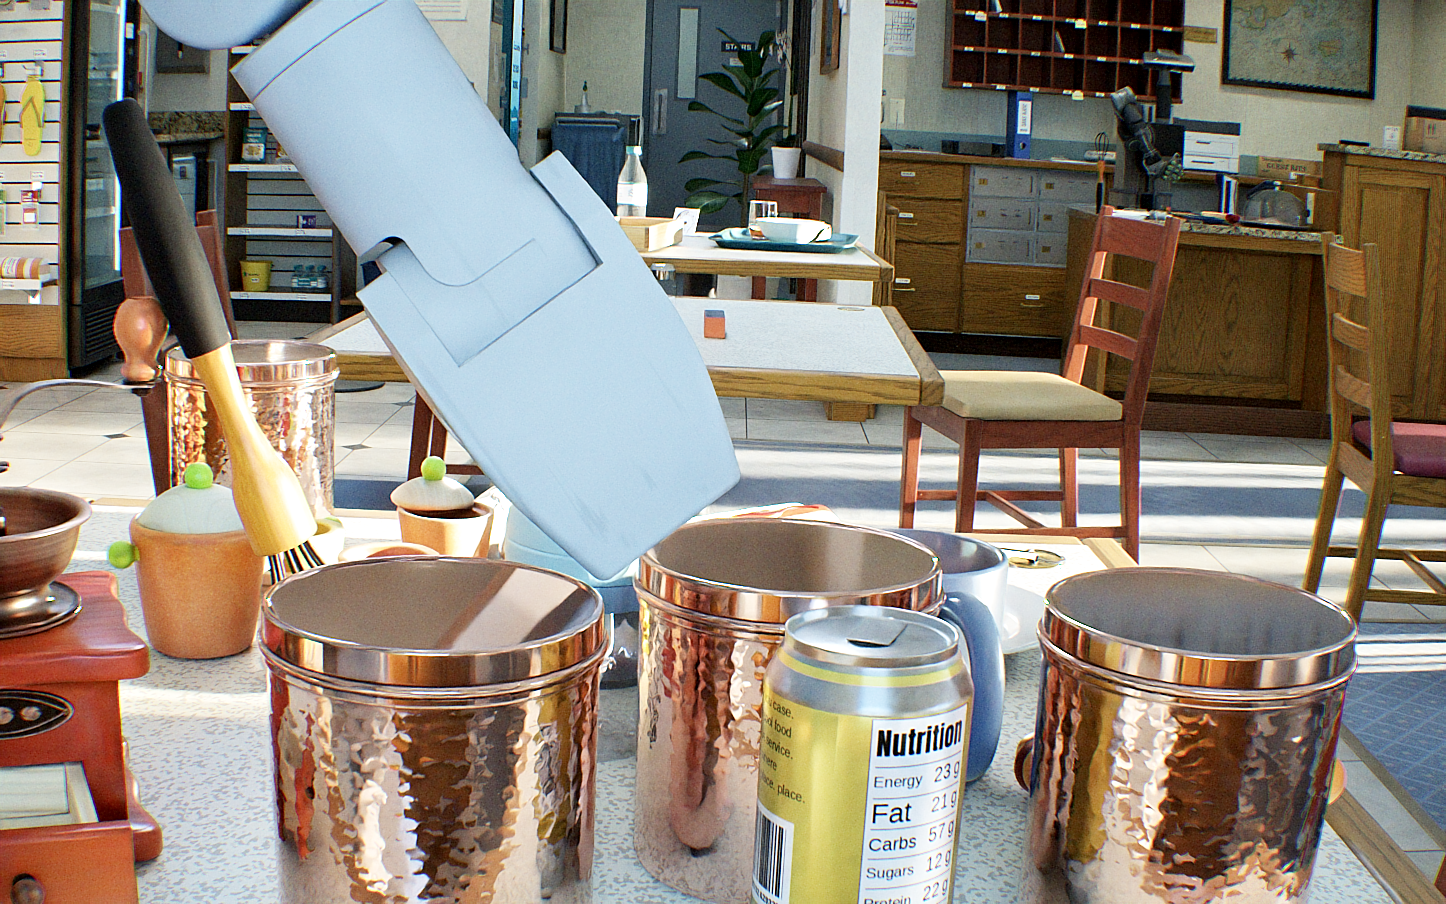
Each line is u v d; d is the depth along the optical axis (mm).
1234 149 7730
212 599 835
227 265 8095
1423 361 5966
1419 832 2499
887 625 542
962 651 702
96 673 590
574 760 534
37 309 6116
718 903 604
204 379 654
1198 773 526
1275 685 518
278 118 547
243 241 8348
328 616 527
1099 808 544
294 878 531
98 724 604
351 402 6001
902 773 506
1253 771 525
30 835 519
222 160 8345
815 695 508
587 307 554
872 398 1911
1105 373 6316
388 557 597
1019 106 7878
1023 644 872
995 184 7713
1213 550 4323
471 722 504
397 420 5690
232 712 777
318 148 544
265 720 770
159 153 632
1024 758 706
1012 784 731
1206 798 527
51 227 6059
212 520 832
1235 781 525
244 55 8111
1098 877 547
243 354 1070
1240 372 6291
